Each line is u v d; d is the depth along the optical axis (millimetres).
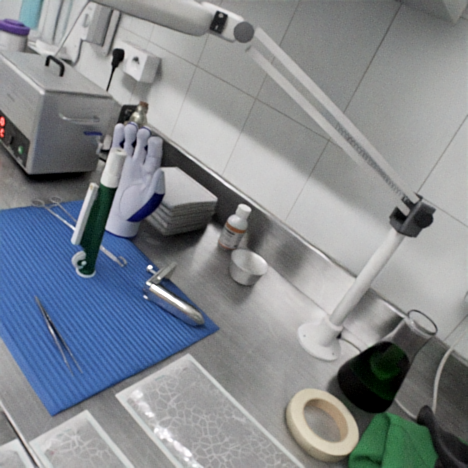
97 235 578
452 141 634
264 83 837
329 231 804
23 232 641
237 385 556
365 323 761
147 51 1016
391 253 601
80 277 609
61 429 402
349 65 719
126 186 704
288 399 570
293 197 842
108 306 582
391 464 489
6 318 488
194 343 594
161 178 650
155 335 572
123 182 704
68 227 703
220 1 868
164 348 558
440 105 635
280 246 854
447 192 653
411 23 637
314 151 794
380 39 675
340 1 704
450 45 606
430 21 617
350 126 493
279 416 537
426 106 649
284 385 591
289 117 815
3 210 666
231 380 560
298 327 730
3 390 410
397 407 643
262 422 517
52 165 803
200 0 902
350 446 512
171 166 1016
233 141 913
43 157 775
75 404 434
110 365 496
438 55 621
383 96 691
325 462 497
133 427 440
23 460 357
